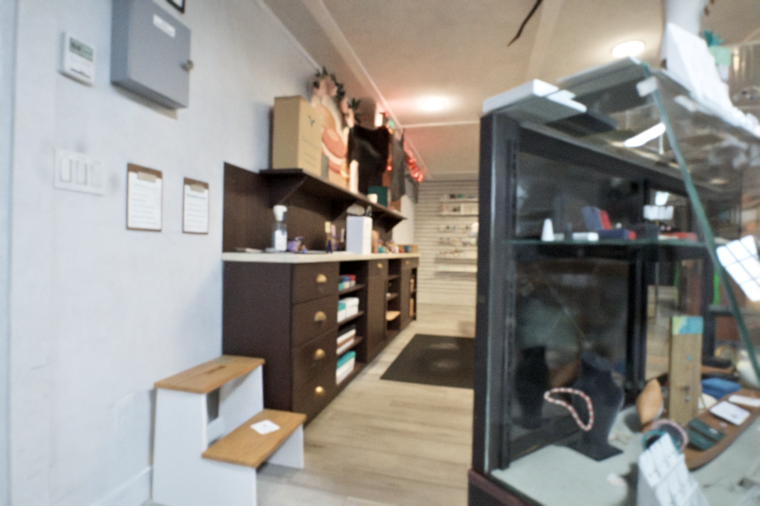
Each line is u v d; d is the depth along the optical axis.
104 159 1.226
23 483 1.001
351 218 2.715
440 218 6.932
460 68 2.762
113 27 1.229
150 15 1.277
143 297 1.385
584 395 1.047
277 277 1.724
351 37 2.389
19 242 0.985
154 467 1.388
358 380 2.769
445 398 2.462
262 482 1.529
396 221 4.872
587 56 2.542
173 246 1.517
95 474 1.216
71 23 1.112
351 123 3.247
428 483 1.548
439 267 6.817
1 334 0.964
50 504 1.084
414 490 1.501
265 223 2.157
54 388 1.092
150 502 1.386
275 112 2.101
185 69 1.438
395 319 4.036
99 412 1.228
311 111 2.219
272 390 1.730
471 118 3.791
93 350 1.205
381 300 3.267
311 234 2.749
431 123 3.968
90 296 1.192
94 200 1.198
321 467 1.647
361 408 2.278
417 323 5.025
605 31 2.249
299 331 1.762
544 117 1.025
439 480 1.571
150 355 1.420
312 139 2.248
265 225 2.158
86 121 1.166
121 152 1.285
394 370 3.004
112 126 1.250
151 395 1.427
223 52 1.778
